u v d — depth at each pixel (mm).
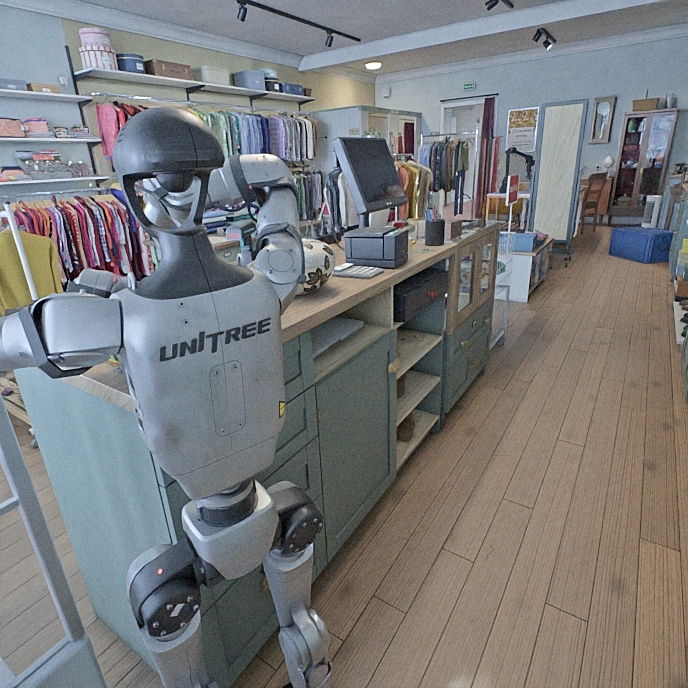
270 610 1185
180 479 580
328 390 1232
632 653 1199
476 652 1220
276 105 7285
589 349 3029
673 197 5337
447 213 10555
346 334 1435
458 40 6084
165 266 532
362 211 1641
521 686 1137
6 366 523
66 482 1119
